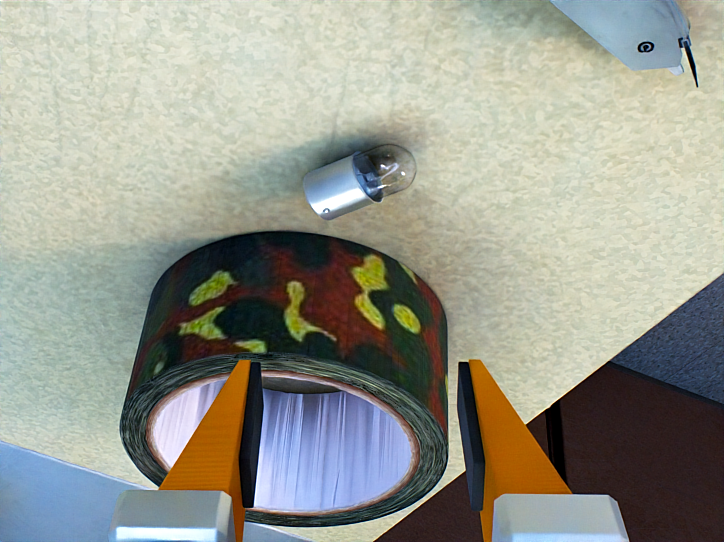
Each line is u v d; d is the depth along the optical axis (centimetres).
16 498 49.4
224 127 32.4
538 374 38.7
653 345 165.1
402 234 34.6
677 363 167.4
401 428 33.3
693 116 30.1
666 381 170.7
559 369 38.4
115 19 30.1
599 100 30.1
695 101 29.7
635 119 30.4
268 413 40.4
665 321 161.1
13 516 50.6
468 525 127.3
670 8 25.6
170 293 35.6
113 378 42.0
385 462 36.9
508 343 37.8
